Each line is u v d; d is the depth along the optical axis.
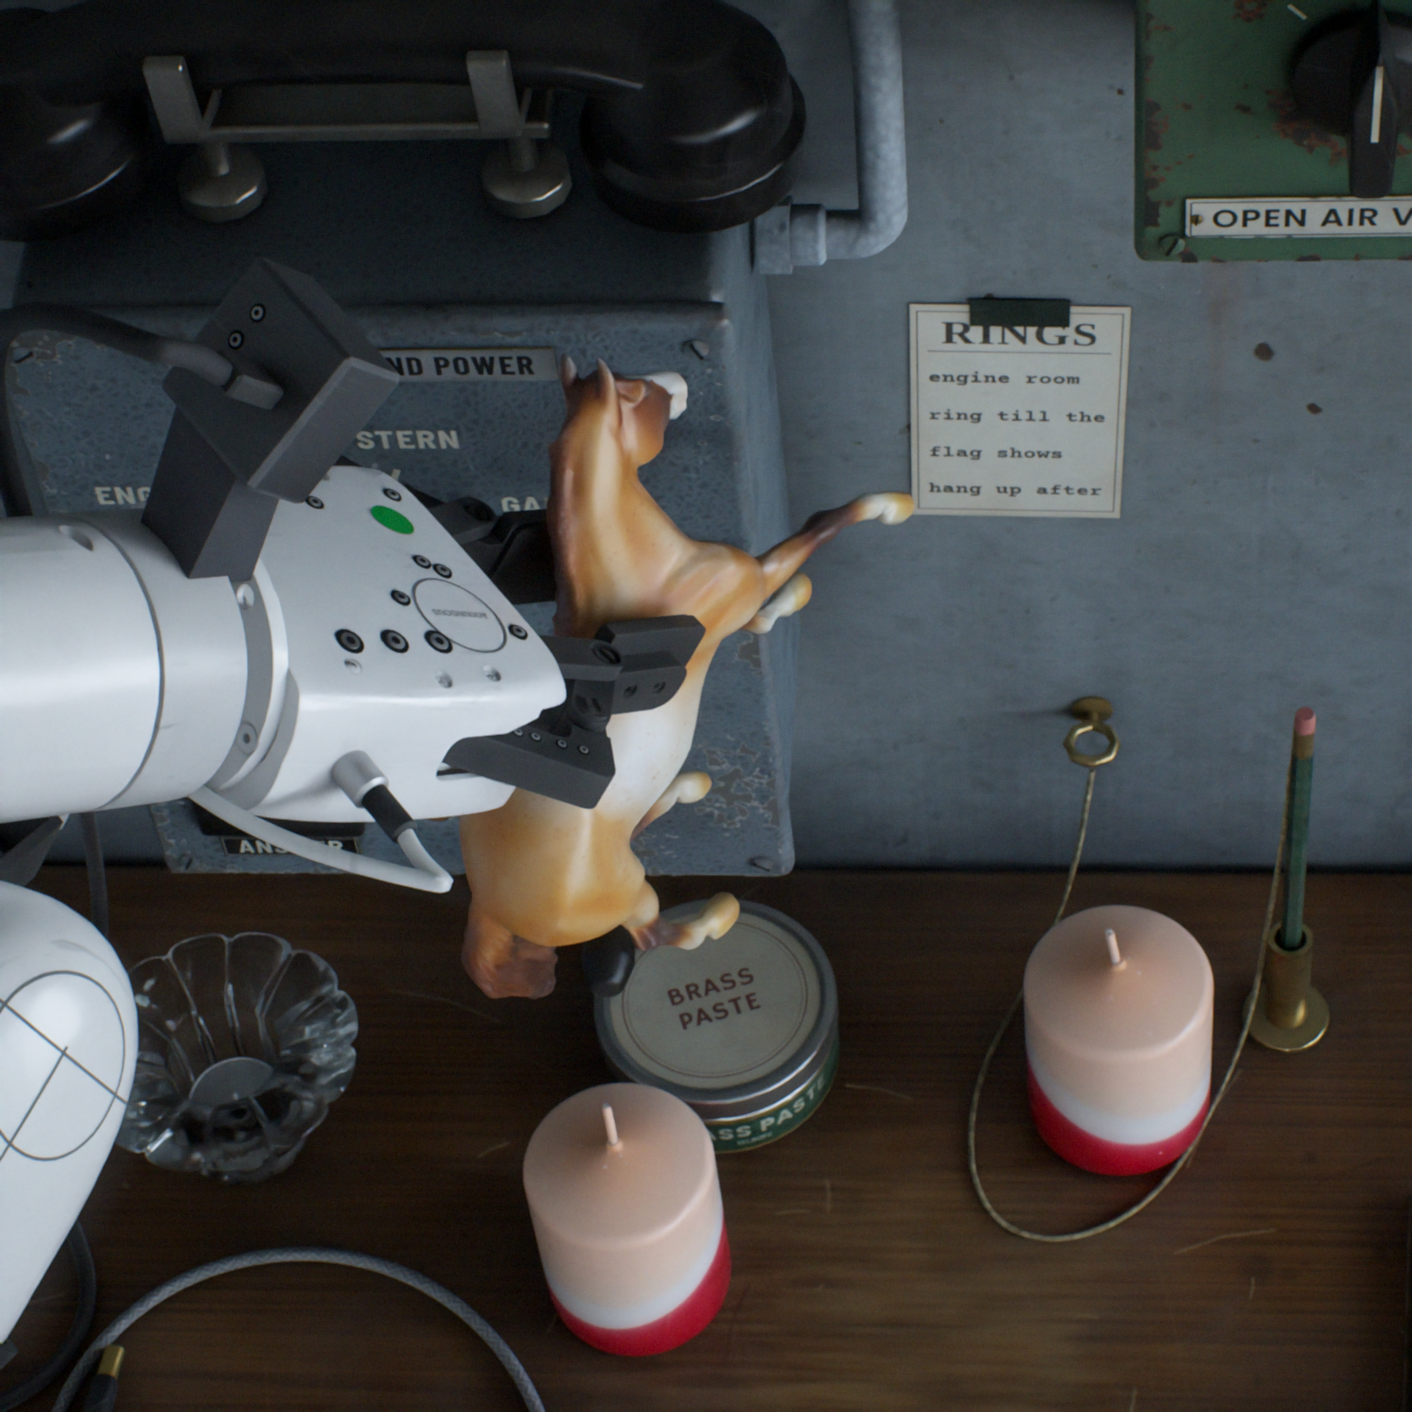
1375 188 1.069
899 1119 1.500
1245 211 1.119
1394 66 1.050
